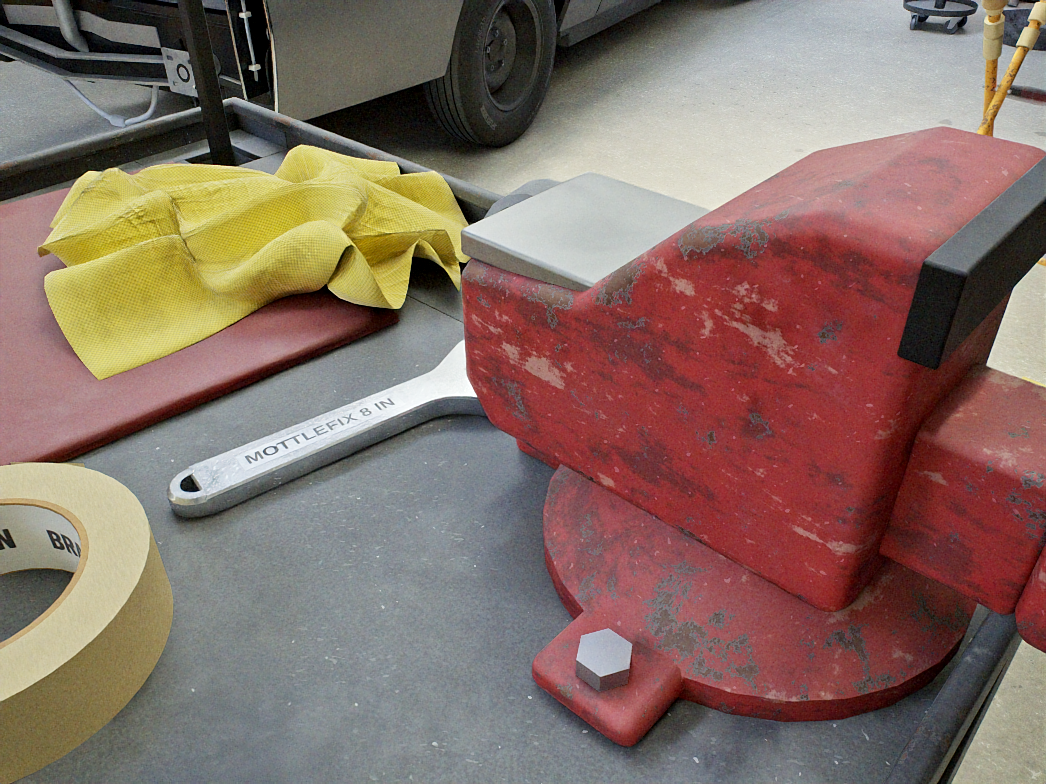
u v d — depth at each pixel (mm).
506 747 293
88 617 292
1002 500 255
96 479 347
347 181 528
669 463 312
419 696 309
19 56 2892
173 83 2524
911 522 280
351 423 414
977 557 269
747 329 263
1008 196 227
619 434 323
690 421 296
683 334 281
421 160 3392
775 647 299
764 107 3854
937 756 262
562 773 285
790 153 3419
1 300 516
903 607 309
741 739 294
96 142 683
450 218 602
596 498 351
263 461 393
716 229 258
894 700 303
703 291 268
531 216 352
